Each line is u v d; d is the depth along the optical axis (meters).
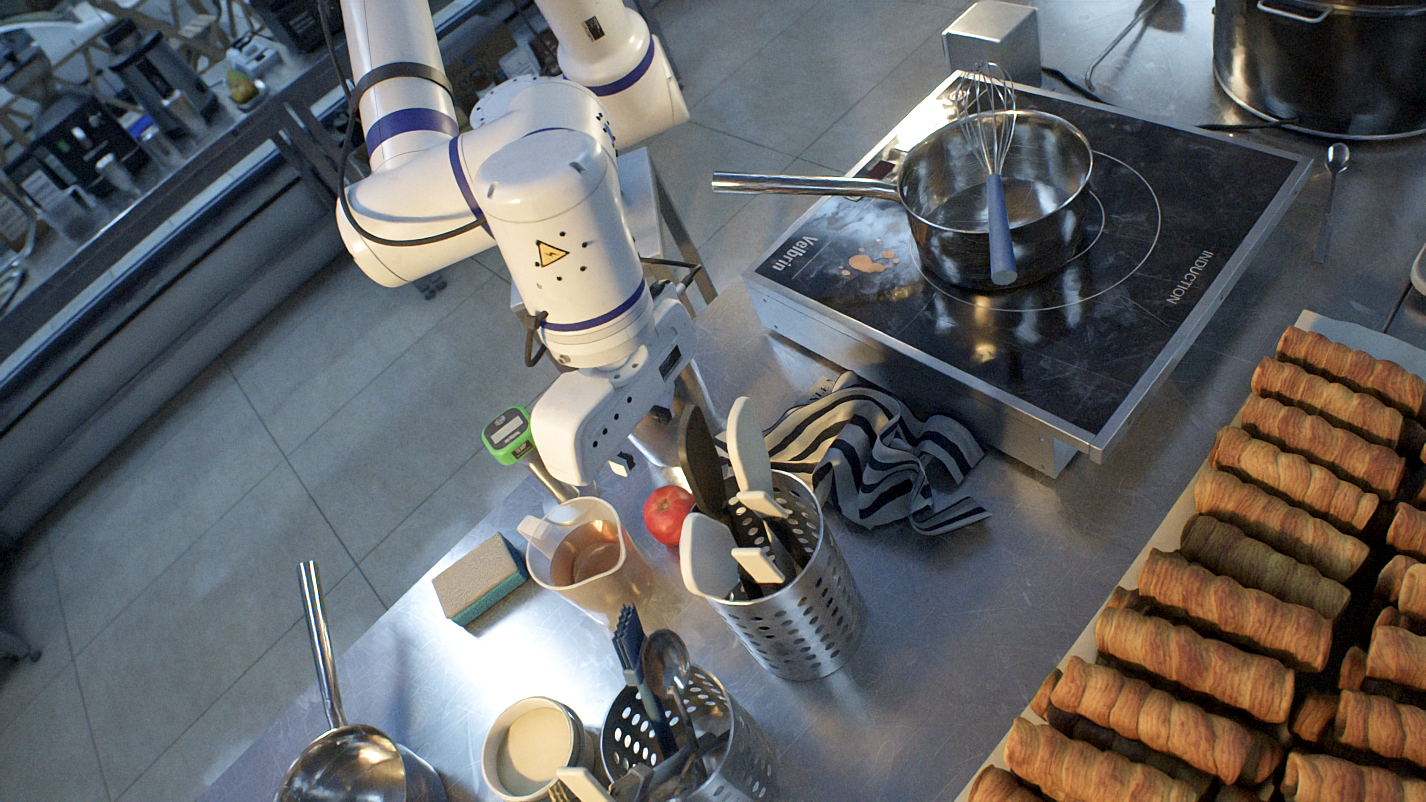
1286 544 0.629
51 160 2.285
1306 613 0.547
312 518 2.388
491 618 0.919
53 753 2.142
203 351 3.093
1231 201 0.818
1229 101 1.051
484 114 1.407
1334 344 0.711
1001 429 0.801
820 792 0.699
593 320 0.647
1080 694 0.568
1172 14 1.202
